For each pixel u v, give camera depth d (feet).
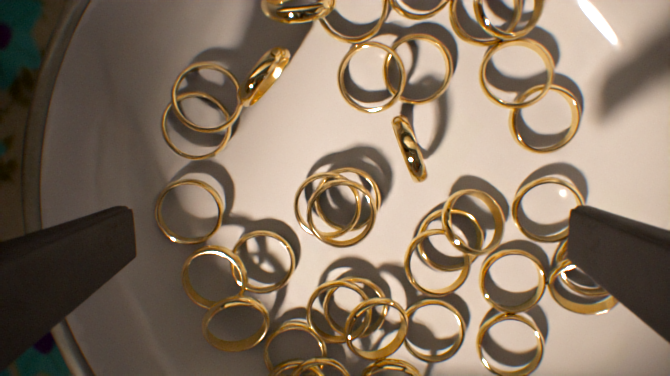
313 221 0.461
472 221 0.445
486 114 0.443
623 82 0.422
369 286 0.456
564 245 0.443
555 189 0.451
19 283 0.226
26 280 0.231
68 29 0.328
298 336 0.477
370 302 0.435
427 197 0.455
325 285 0.445
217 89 0.444
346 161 0.452
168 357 0.440
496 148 0.447
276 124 0.450
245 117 0.449
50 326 0.250
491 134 0.445
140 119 0.428
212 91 0.444
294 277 0.469
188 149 0.451
